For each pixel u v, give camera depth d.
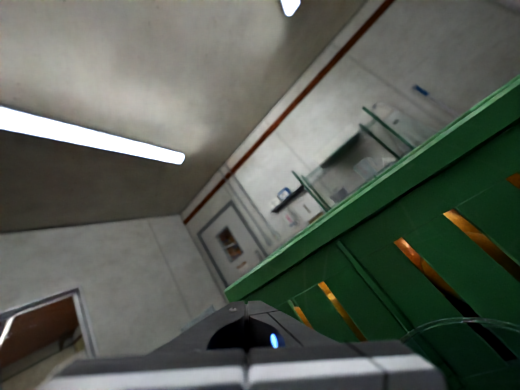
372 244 0.178
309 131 2.283
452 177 0.151
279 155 2.478
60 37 0.979
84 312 1.713
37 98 1.112
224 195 2.937
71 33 0.989
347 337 0.187
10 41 0.899
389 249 0.171
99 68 1.168
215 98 1.861
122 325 1.836
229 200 2.886
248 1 1.351
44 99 1.134
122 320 1.862
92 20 0.996
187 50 1.374
